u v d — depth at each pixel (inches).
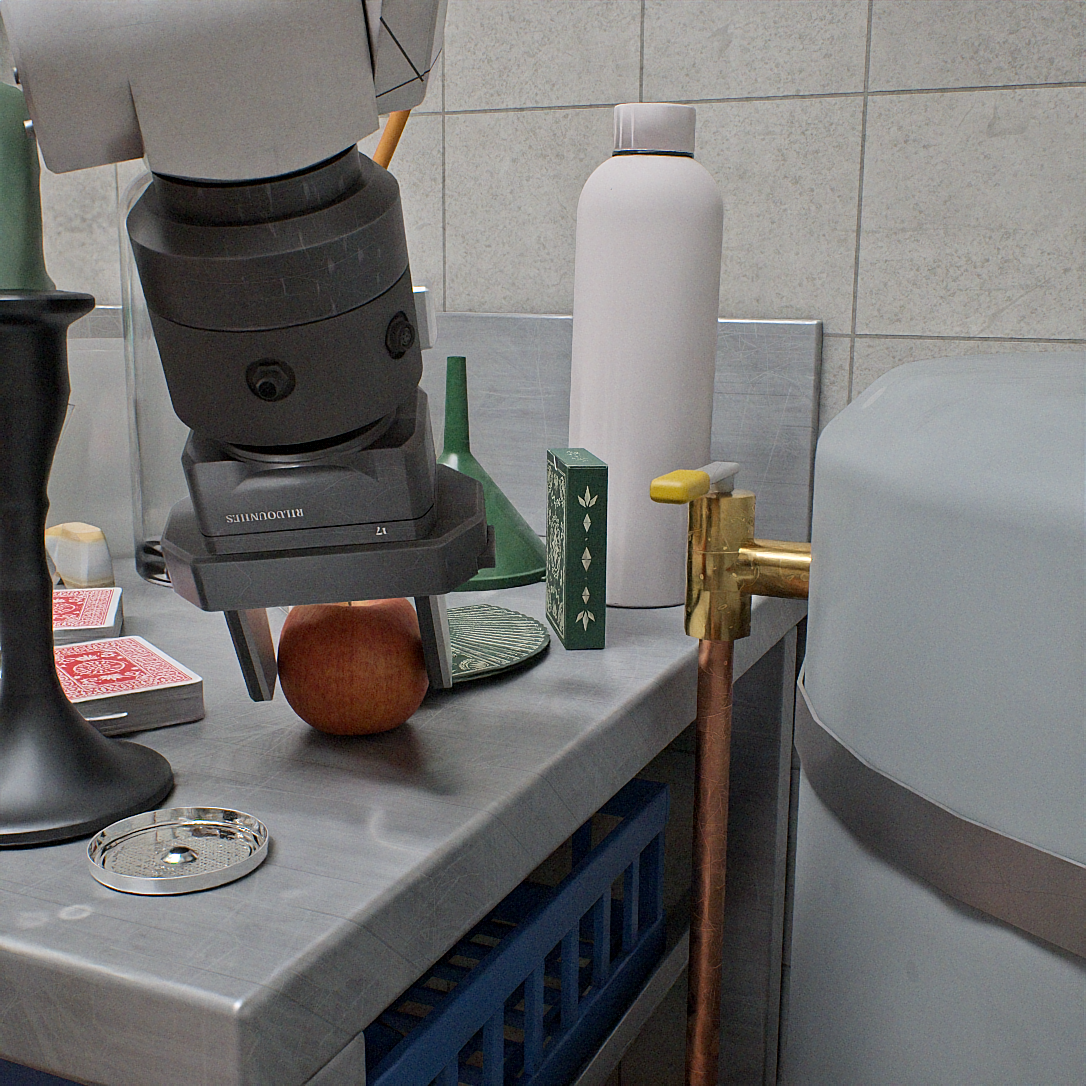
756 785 35.59
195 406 17.50
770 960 36.39
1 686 18.81
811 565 22.55
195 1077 14.35
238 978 14.48
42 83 14.48
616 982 31.12
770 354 35.29
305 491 18.72
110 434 44.80
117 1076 14.83
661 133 29.10
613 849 30.12
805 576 24.90
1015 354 25.92
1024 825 16.80
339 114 15.77
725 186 35.40
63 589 32.09
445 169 38.59
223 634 28.22
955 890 17.71
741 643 30.42
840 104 33.86
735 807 35.95
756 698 35.16
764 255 35.30
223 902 16.22
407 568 19.43
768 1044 37.03
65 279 44.93
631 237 28.93
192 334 16.73
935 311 33.80
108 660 23.77
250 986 14.32
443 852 17.83
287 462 18.11
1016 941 17.08
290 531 19.10
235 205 16.01
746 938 36.49
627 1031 30.22
